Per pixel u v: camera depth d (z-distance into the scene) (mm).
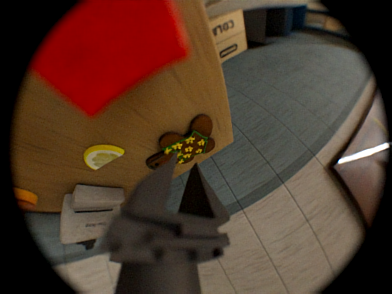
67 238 52
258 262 133
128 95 61
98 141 74
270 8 245
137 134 95
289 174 189
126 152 106
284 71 298
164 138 111
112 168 114
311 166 167
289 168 194
